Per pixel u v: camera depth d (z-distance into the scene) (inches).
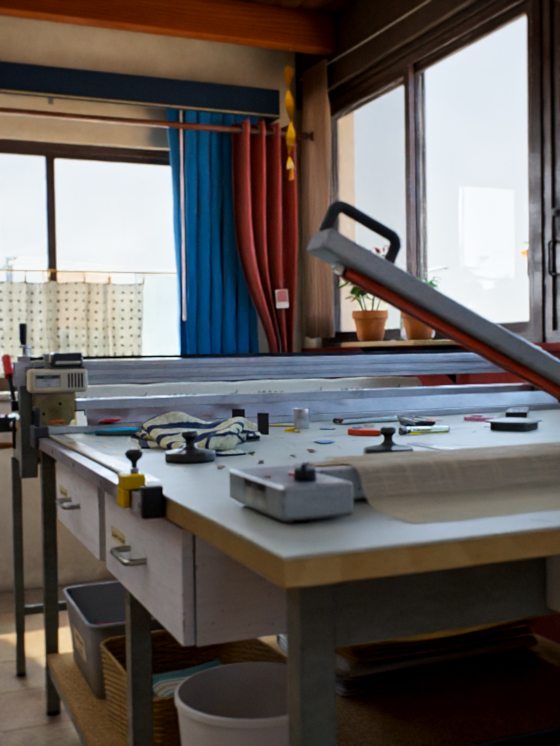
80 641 96.00
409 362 104.88
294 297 170.84
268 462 59.63
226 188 168.99
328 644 37.36
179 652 89.26
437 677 93.96
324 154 166.34
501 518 38.69
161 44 171.10
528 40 118.61
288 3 159.52
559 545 36.95
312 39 163.15
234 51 176.73
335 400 95.92
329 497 38.15
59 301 163.27
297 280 182.67
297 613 37.16
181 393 119.48
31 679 117.41
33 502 163.34
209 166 169.02
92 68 166.18
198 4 154.83
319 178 169.03
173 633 48.15
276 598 48.42
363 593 38.18
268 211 170.16
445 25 134.68
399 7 144.07
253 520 39.17
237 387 123.21
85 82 158.05
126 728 79.14
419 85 147.82
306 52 165.92
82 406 91.00
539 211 116.93
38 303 160.16
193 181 166.98
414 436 75.82
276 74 180.21
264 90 170.97
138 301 168.91
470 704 87.93
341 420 88.71
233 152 168.01
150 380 93.33
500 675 95.59
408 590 39.02
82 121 165.64
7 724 103.19
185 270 170.97
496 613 40.81
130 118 158.22
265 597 48.18
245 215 165.82
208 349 168.28
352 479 42.54
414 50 143.86
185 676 82.40
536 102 116.96
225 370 96.46
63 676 97.43
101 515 66.17
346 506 38.47
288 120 181.36
